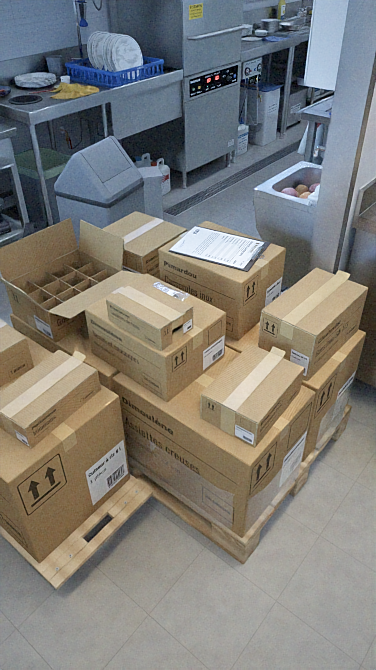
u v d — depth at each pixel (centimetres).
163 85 361.1
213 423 159.0
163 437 173.4
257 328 196.9
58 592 173.6
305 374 173.1
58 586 161.0
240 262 184.2
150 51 381.2
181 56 366.2
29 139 381.6
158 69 360.8
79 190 270.4
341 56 157.6
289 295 179.0
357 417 233.1
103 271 208.4
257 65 445.6
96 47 353.8
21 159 354.4
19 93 333.0
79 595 172.8
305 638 161.8
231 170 463.3
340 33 157.2
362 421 231.2
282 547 185.3
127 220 231.5
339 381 191.0
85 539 188.4
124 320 162.2
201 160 427.4
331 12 155.9
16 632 164.0
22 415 145.2
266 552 183.9
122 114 344.8
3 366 164.1
